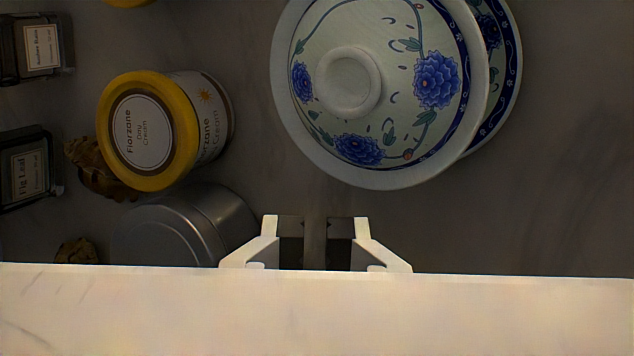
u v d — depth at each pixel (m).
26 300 0.166
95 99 0.459
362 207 0.377
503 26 0.316
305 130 0.311
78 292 0.169
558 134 0.323
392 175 0.294
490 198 0.343
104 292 0.170
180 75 0.392
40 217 0.504
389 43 0.267
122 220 0.389
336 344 0.155
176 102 0.360
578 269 0.328
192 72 0.403
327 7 0.283
